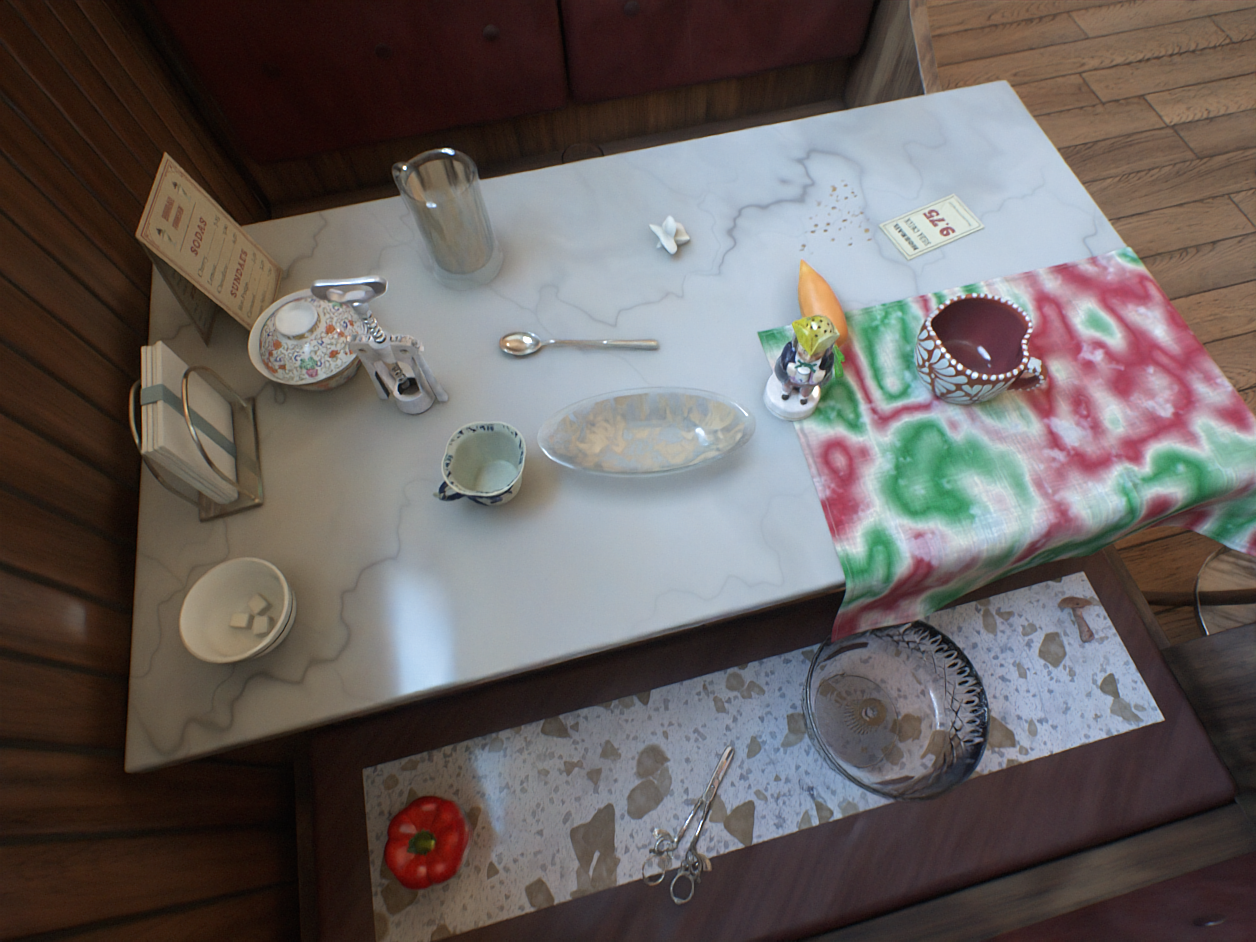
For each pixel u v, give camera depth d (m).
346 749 0.847
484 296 0.798
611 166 0.885
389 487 0.696
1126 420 0.721
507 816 0.814
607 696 0.872
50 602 0.579
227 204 1.132
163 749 0.593
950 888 0.787
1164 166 1.912
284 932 0.798
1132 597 0.956
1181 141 1.953
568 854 0.797
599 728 0.855
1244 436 0.710
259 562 0.611
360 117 1.112
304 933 0.796
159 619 0.641
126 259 0.808
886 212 0.848
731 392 0.740
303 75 1.033
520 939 0.763
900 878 0.785
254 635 0.615
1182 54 2.113
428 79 1.086
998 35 2.158
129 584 0.680
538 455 0.710
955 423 0.721
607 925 0.768
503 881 0.786
